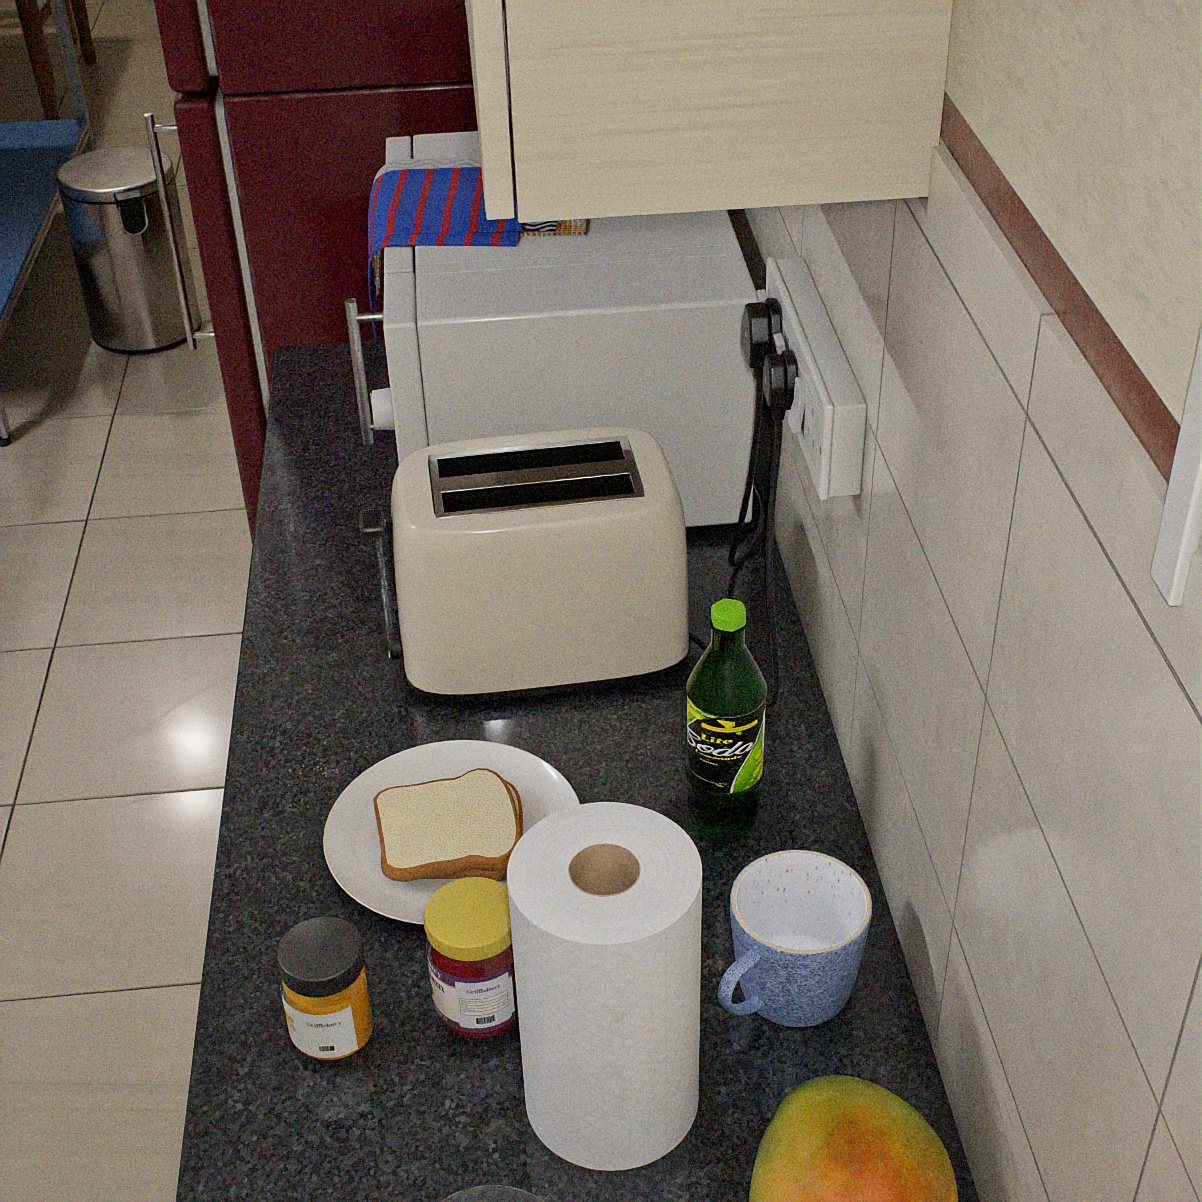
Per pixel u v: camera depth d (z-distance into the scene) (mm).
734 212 1878
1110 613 820
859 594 1384
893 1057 1247
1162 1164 807
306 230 2272
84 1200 2152
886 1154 1049
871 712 1373
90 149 4508
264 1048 1267
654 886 1075
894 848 1327
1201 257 706
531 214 1082
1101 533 824
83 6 5332
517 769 1490
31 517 3383
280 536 1798
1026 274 924
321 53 2134
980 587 1037
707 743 1349
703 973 1314
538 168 1064
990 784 1048
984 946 1090
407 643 1548
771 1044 1259
